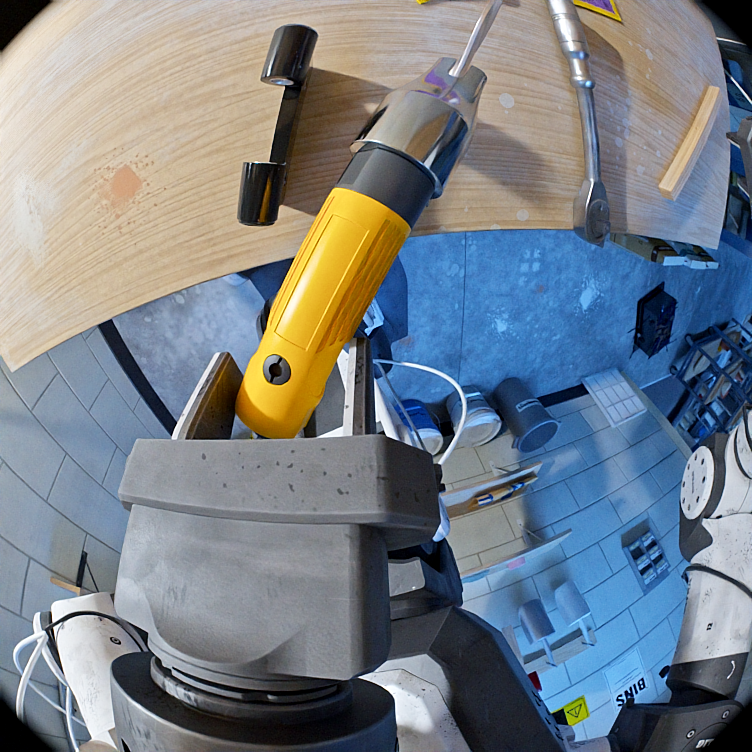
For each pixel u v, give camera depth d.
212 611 0.050
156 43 0.073
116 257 0.175
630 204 0.218
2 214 0.088
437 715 0.096
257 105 0.137
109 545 0.665
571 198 0.214
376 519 0.066
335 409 0.377
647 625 0.618
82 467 0.667
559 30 0.091
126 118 0.107
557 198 0.214
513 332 1.413
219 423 0.121
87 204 0.137
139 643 0.118
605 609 0.776
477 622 0.171
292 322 0.116
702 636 0.064
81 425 0.709
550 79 0.136
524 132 0.172
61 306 0.178
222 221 0.187
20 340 0.174
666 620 0.581
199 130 0.137
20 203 0.097
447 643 0.147
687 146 0.148
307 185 0.185
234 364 0.140
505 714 0.090
